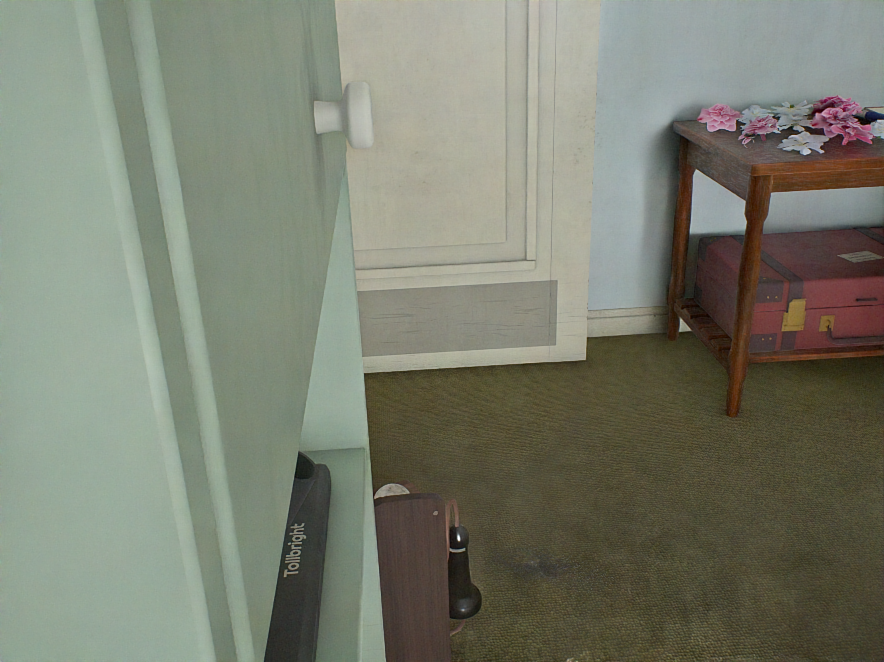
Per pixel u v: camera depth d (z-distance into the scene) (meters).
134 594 0.148
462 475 1.553
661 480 1.518
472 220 1.800
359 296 1.859
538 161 1.766
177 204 0.142
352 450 0.833
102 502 0.140
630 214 1.983
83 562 0.144
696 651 1.149
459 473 1.560
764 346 1.712
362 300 1.863
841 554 1.321
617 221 1.988
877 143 1.592
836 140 1.630
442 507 1.016
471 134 1.727
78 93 0.114
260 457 0.204
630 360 1.966
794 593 1.245
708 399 1.784
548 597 1.252
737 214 2.001
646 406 1.765
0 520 0.140
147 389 0.132
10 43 0.111
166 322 0.136
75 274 0.124
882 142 1.597
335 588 0.651
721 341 1.774
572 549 1.351
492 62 1.674
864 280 1.670
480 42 1.658
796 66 1.874
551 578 1.290
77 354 0.129
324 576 0.664
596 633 1.184
